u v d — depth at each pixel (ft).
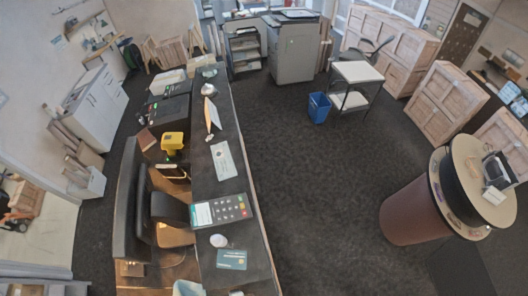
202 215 1.487
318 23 6.318
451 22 5.291
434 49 5.810
